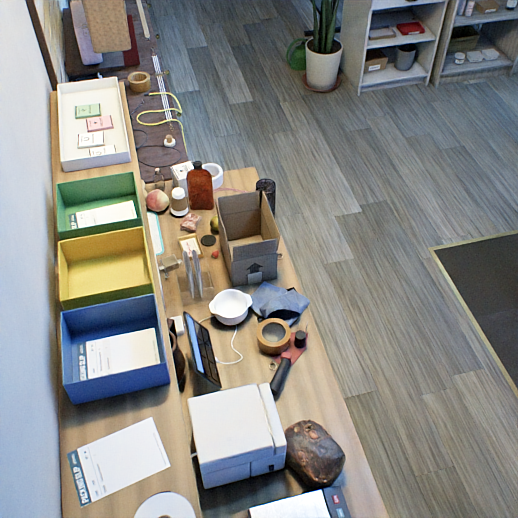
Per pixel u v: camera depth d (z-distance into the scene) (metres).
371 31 4.202
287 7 5.269
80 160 1.635
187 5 5.280
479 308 3.044
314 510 1.451
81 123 1.800
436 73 4.350
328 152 3.892
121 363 1.235
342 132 4.039
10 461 0.819
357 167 3.792
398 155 3.877
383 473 2.465
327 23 4.138
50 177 1.617
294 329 1.858
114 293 1.279
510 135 4.031
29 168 1.348
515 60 4.414
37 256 1.253
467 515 2.354
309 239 3.362
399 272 3.202
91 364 1.233
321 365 1.772
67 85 1.885
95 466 1.093
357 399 2.692
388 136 4.013
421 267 3.228
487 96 4.346
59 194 1.507
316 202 3.569
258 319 1.850
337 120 4.132
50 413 1.103
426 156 3.872
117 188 1.559
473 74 4.459
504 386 2.742
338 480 1.541
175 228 2.152
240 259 1.873
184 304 1.921
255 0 5.356
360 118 4.150
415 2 3.882
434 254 3.291
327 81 4.311
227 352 1.800
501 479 2.452
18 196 1.182
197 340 1.665
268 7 5.266
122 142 1.739
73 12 2.322
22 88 1.451
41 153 1.546
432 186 3.674
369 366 2.808
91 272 1.403
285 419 1.654
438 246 3.332
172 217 2.190
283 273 2.012
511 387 2.738
